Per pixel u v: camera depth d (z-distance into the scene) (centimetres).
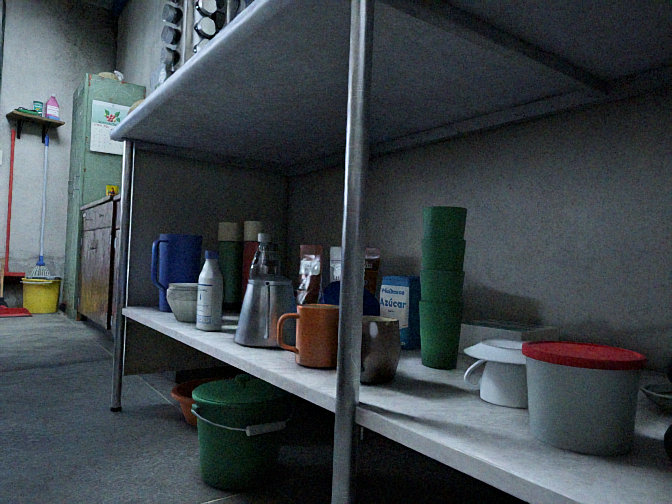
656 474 42.3
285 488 107.8
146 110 127.0
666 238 88.0
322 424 151.3
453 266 82.1
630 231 92.9
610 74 91.1
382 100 110.6
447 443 47.8
